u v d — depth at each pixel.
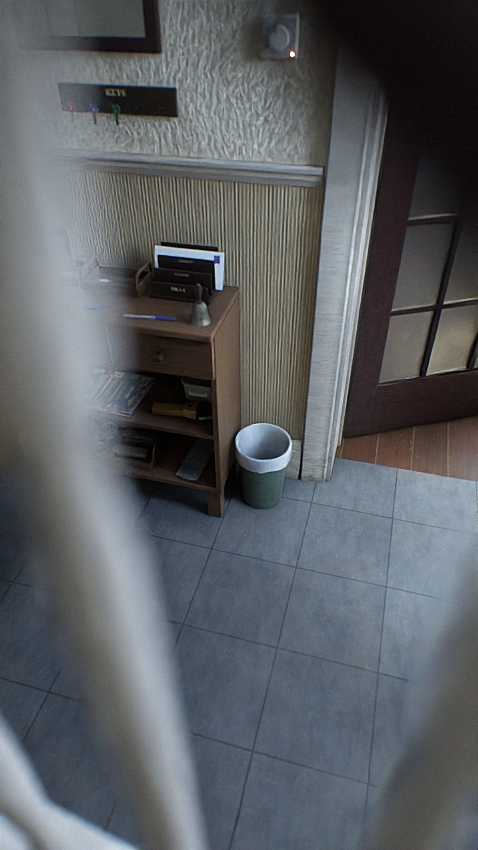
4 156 0.083
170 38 1.437
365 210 1.603
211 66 1.453
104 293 1.777
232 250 1.756
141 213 1.758
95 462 0.137
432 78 0.050
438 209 0.061
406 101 0.053
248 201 1.647
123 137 1.626
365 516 2.128
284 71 0.058
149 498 2.208
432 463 2.333
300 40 0.054
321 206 1.601
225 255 1.772
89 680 0.194
